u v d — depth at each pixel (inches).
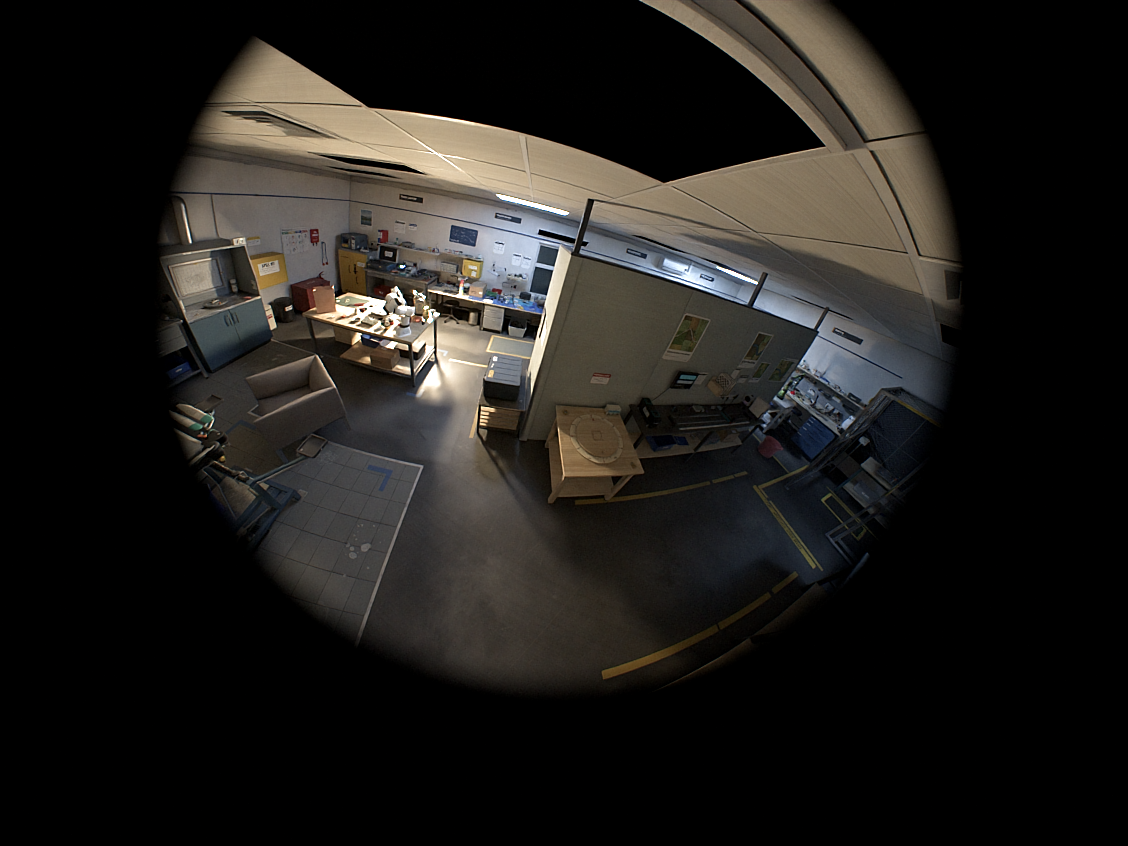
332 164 81.27
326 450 56.91
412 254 175.05
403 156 49.24
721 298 76.84
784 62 5.53
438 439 81.49
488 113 19.44
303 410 49.36
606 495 73.94
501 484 71.85
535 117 18.80
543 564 48.66
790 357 102.06
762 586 41.05
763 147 11.55
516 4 6.58
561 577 45.82
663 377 89.50
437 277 178.53
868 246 16.15
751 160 13.77
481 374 130.46
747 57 6.01
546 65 10.91
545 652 27.44
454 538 49.48
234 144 39.23
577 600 40.20
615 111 14.56
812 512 67.01
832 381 116.28
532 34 8.43
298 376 58.82
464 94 15.94
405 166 63.80
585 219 61.93
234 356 62.89
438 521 52.62
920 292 16.31
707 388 98.12
